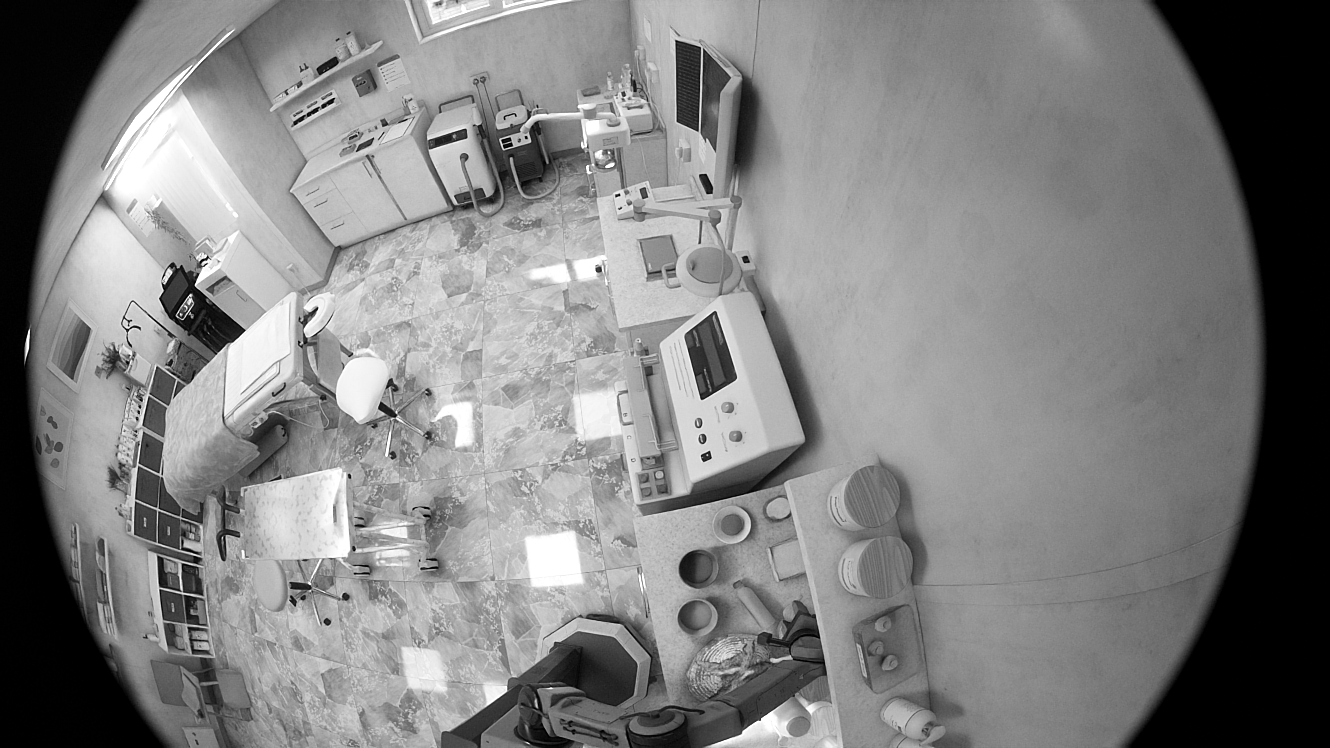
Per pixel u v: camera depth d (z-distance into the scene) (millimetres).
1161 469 118
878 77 436
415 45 2040
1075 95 149
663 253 1573
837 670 508
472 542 1887
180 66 531
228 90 1268
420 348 2475
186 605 1248
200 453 1344
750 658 808
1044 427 292
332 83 1997
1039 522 288
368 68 2040
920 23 303
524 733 507
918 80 361
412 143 2392
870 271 627
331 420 2249
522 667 1566
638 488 1225
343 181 2430
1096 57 99
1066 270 238
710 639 920
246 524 1042
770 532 1054
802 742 725
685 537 1065
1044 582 257
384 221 2928
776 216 977
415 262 2866
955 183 373
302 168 2427
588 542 1884
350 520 1096
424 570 1732
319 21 1482
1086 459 225
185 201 1426
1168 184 80
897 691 463
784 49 657
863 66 456
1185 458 87
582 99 2421
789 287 1002
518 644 1628
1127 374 171
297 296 1861
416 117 2425
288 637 1480
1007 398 354
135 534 894
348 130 2432
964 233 384
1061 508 255
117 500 851
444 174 2674
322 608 1630
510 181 3244
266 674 1276
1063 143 191
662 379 1395
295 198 2378
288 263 2504
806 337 958
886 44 384
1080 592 193
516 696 812
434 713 1387
